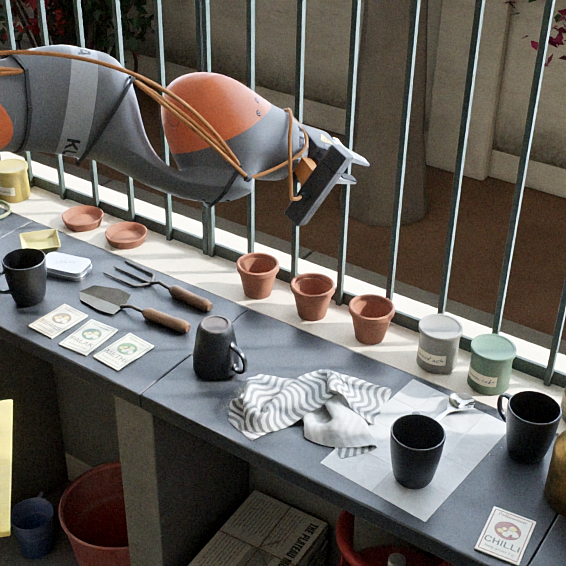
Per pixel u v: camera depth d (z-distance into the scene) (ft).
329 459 5.364
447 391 5.895
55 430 8.703
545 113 15.196
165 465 6.344
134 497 6.560
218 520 7.256
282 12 17.208
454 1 14.999
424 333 5.931
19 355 7.983
